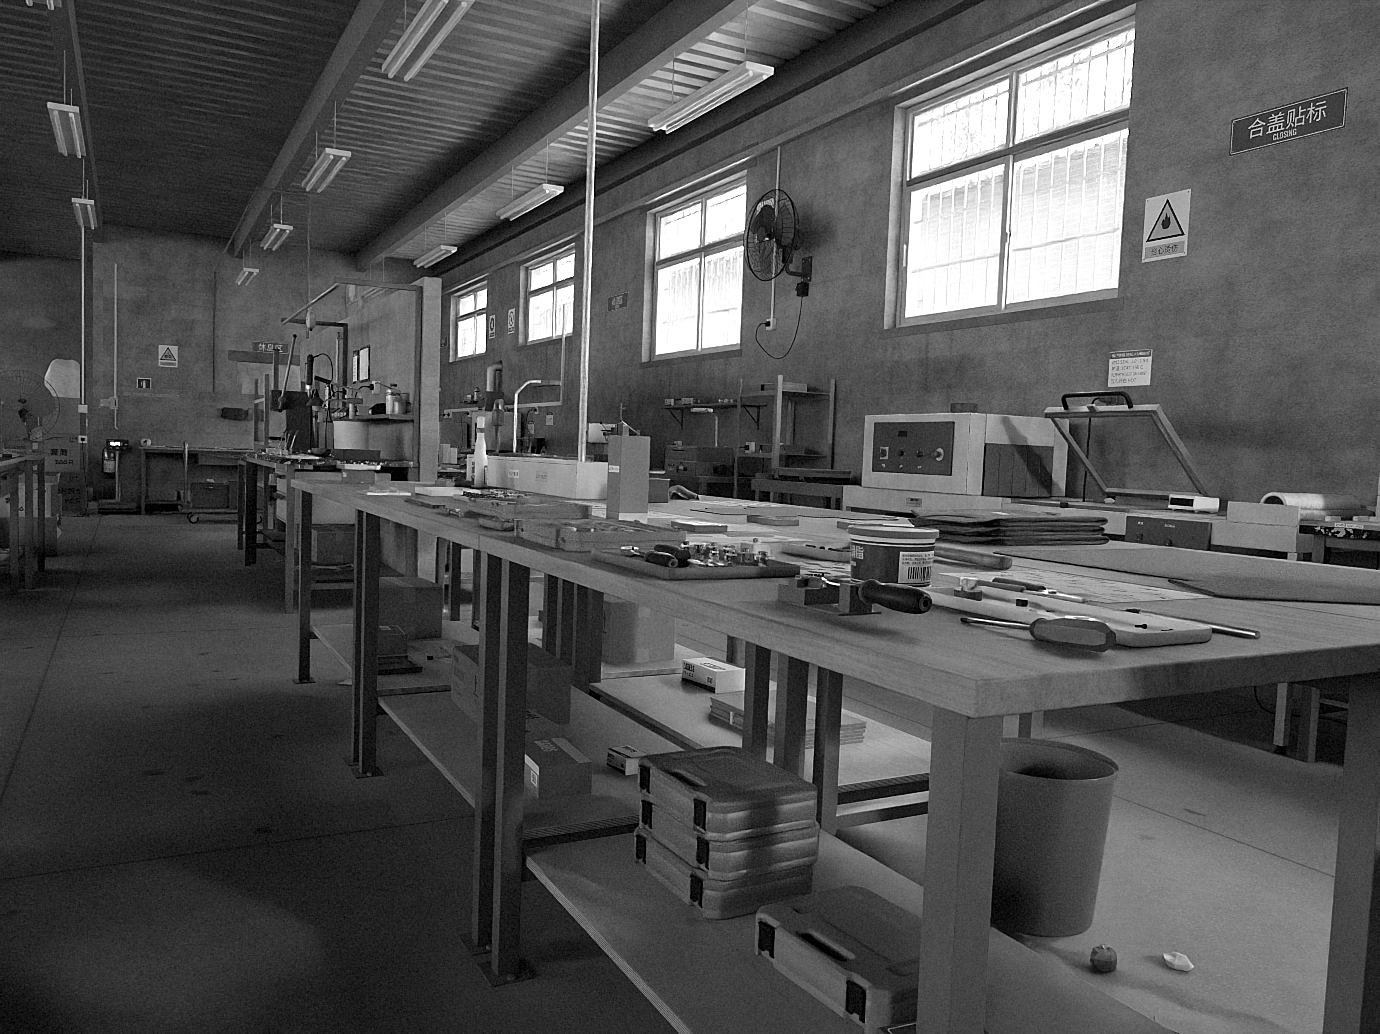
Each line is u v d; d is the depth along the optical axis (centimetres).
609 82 740.6
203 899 215.6
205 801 273.2
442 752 250.9
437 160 1045.0
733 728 283.0
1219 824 285.1
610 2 664.1
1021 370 564.1
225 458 1251.8
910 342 644.5
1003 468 499.1
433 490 318.3
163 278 1458.6
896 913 156.4
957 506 499.0
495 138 962.8
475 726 275.2
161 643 476.4
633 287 1000.5
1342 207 414.7
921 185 651.4
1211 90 465.2
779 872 170.9
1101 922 220.7
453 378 1558.8
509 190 1156.4
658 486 328.1
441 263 1582.8
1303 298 428.4
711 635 551.9
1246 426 450.2
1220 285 461.1
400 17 696.6
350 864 236.2
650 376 967.2
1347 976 114.8
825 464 723.1
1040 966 154.8
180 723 346.0
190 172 1135.5
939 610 113.4
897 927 152.1
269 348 1529.7
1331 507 377.1
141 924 203.6
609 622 360.1
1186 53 476.3
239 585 670.9
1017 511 238.4
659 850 179.2
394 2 606.8
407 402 605.3
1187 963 199.9
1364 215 407.3
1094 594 132.6
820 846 199.4
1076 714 406.0
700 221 902.9
